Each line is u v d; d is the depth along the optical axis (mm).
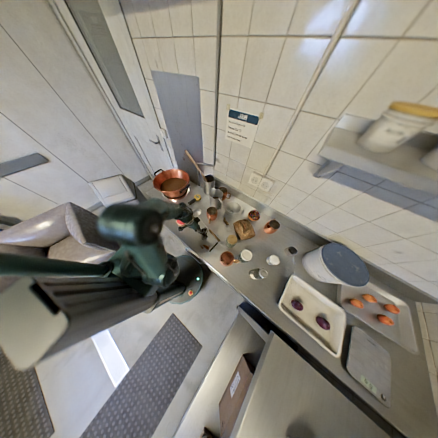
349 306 580
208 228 798
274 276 651
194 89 602
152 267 279
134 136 1501
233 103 536
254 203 893
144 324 1126
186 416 736
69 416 817
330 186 518
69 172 1418
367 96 315
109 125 1462
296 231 811
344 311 570
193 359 1006
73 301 233
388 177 263
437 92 256
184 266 1226
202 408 756
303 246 761
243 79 456
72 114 1193
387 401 406
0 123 934
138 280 446
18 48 832
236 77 465
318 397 418
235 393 713
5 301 208
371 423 389
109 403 856
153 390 901
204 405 764
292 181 612
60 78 1029
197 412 747
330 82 337
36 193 1301
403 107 226
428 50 235
